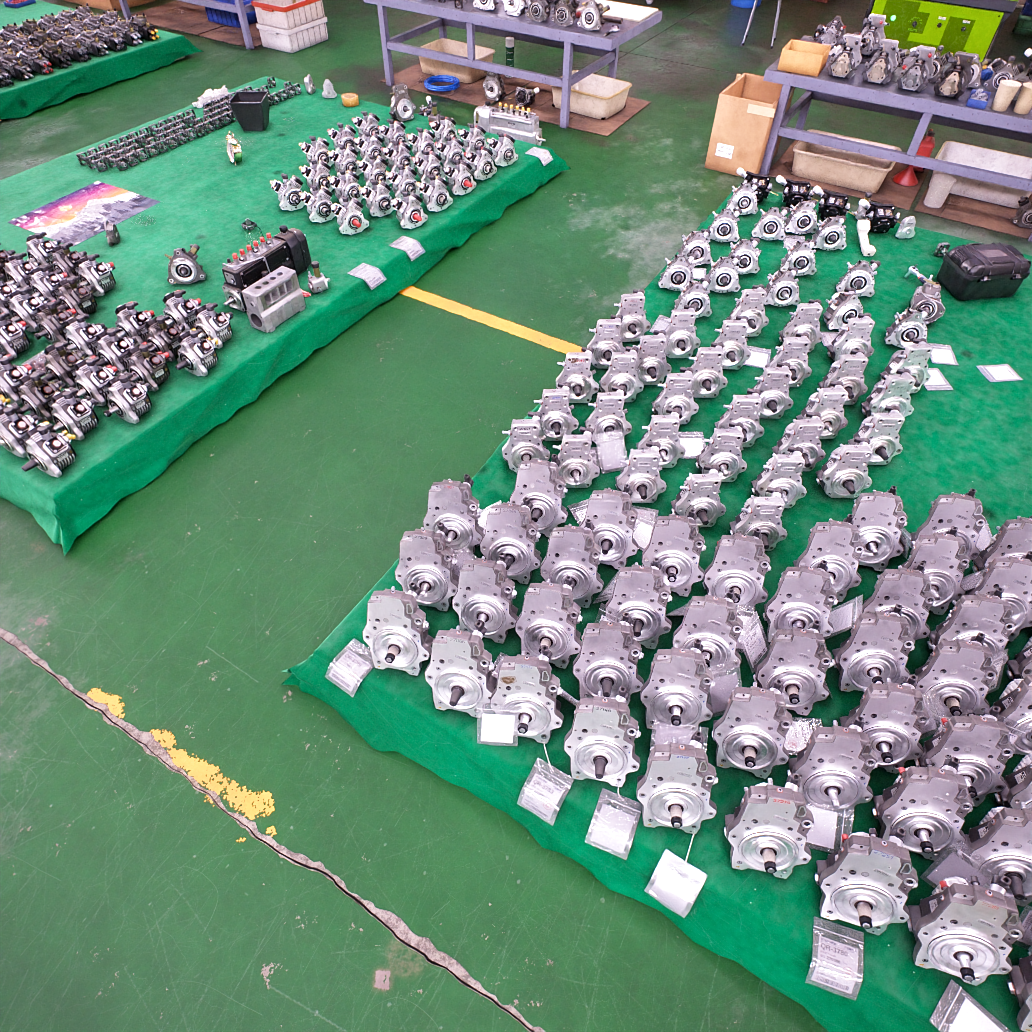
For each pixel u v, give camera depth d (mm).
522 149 4105
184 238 3372
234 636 2106
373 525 2399
